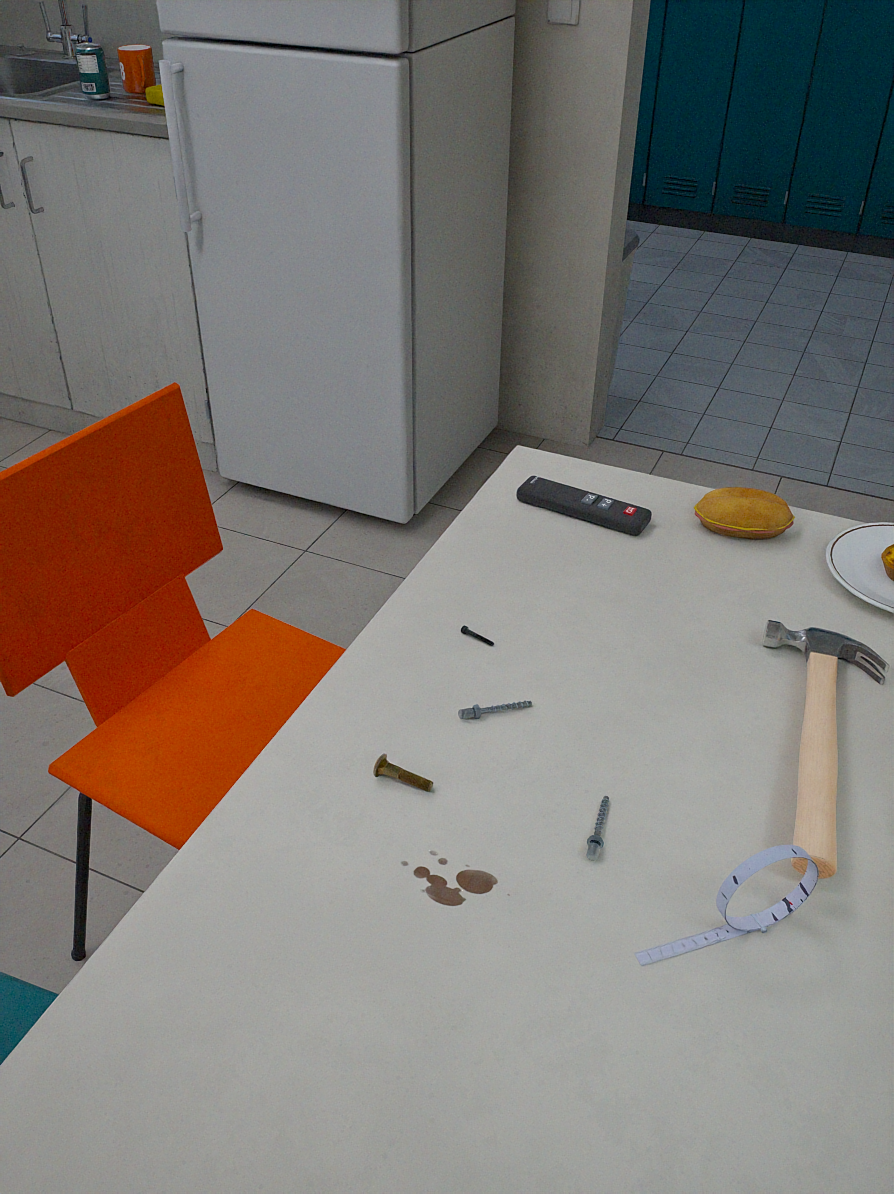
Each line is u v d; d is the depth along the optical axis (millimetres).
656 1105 718
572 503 1306
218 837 904
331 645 1552
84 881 1515
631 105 2505
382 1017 770
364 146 2080
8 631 1293
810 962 809
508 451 2964
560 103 2495
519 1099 721
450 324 2508
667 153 4401
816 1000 783
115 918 1711
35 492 1285
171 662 1508
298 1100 720
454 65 2171
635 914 844
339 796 943
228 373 2551
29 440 3001
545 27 2416
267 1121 708
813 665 1053
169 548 1489
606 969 803
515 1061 743
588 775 965
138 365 2735
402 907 848
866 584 1197
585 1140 699
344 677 1072
